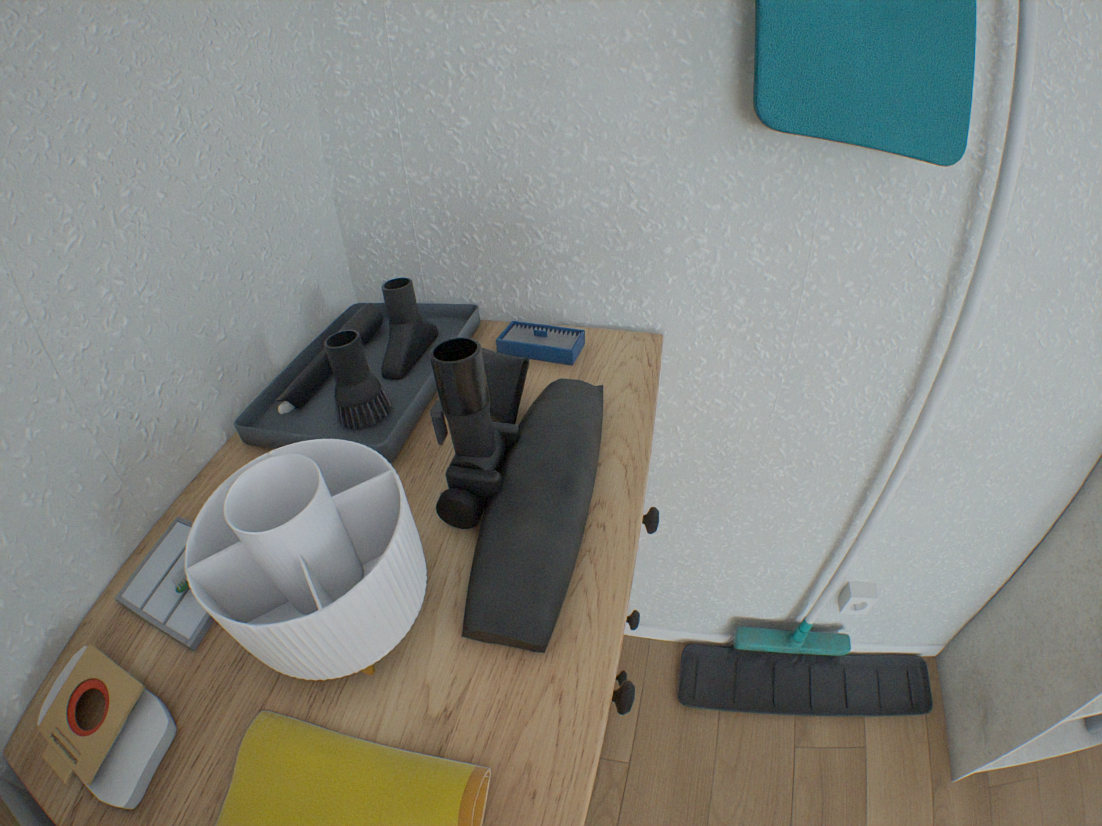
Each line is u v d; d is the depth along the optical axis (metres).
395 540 0.279
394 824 0.216
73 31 0.207
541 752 0.266
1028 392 0.538
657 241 0.590
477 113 0.536
